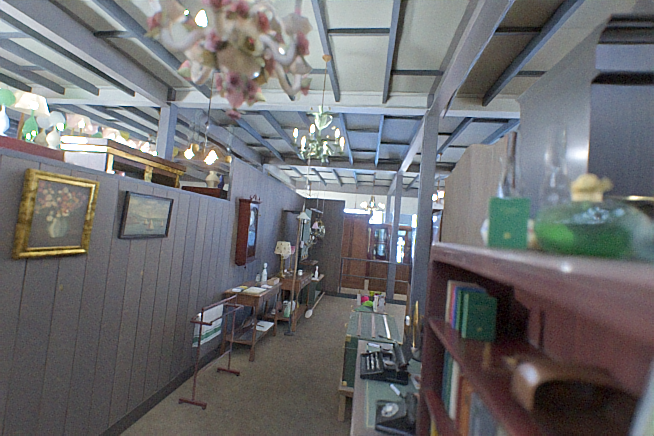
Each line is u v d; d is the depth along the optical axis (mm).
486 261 598
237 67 1023
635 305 265
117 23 2712
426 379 1074
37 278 1456
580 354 705
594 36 1013
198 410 2398
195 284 2832
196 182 11519
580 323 713
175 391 2628
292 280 4412
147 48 3079
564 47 2484
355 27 2475
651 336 250
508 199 743
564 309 773
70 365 1661
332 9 2297
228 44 988
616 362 605
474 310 897
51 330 1543
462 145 5249
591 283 318
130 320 2068
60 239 1529
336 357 3637
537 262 421
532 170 1334
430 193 3394
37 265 1451
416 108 3466
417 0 2134
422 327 2018
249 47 972
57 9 2547
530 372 493
